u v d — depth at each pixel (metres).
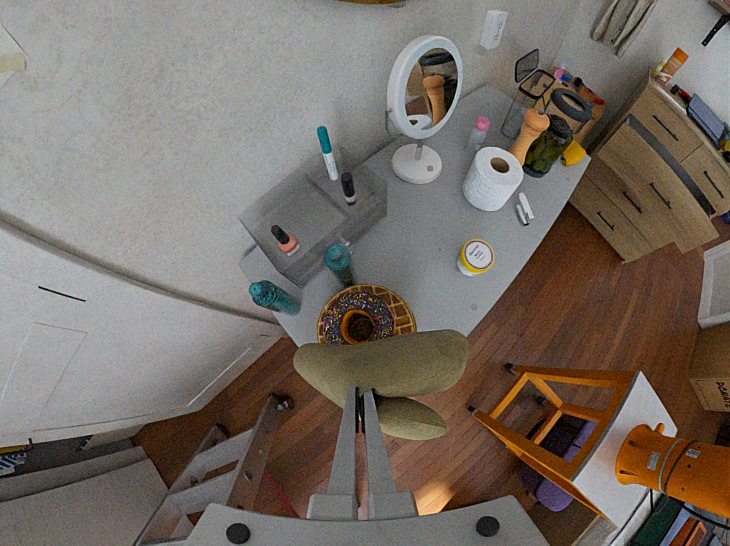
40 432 0.216
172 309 0.435
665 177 0.601
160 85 0.185
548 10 0.555
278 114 0.346
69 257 0.196
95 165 0.179
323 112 0.407
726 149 0.336
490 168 0.448
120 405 0.482
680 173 0.685
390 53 0.388
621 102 0.872
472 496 0.859
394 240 0.514
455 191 0.549
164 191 0.287
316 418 1.043
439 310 0.461
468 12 0.396
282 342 1.173
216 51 0.204
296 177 0.489
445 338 0.276
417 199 0.545
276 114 0.343
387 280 0.486
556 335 1.107
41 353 0.199
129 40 0.121
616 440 0.314
